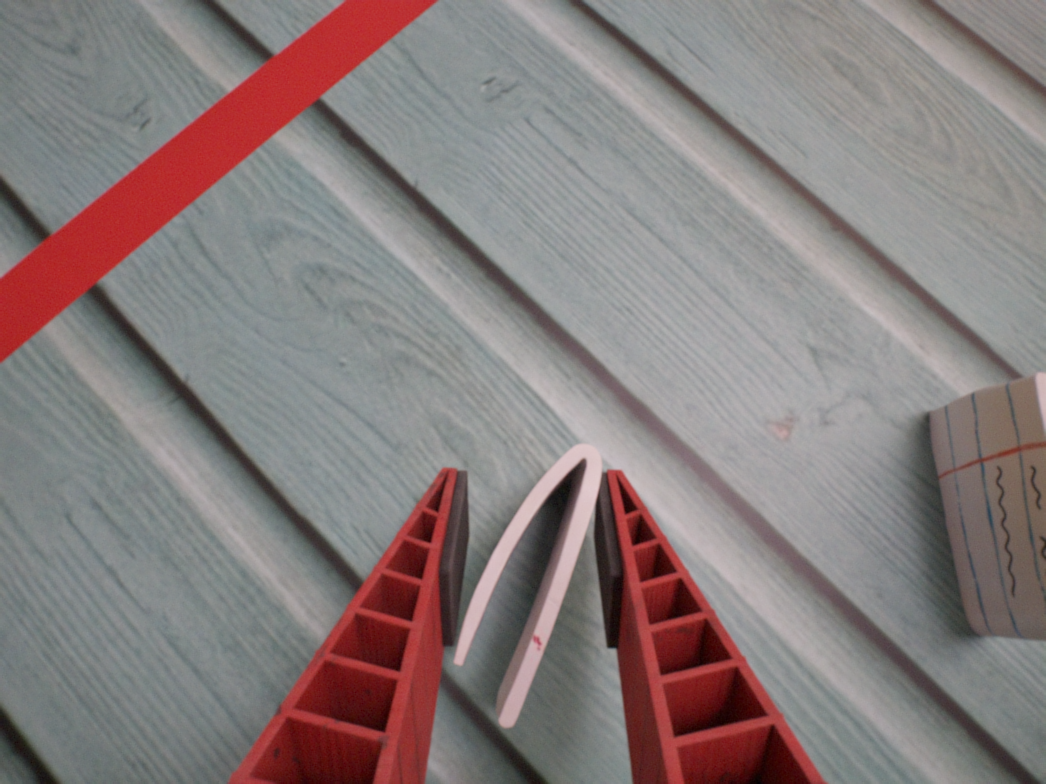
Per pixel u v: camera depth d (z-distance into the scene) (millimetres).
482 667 158
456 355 175
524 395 173
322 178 187
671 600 113
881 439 173
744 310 180
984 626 157
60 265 179
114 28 197
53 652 156
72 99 191
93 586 160
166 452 168
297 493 166
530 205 186
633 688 104
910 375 177
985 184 191
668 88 196
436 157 189
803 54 200
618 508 131
